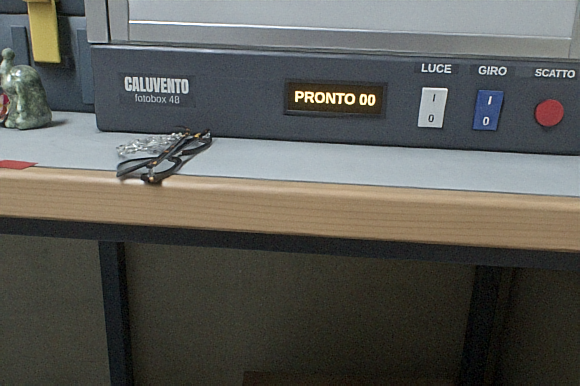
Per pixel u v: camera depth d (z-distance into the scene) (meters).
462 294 1.068
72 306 1.146
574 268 0.407
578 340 0.766
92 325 1.158
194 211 0.356
